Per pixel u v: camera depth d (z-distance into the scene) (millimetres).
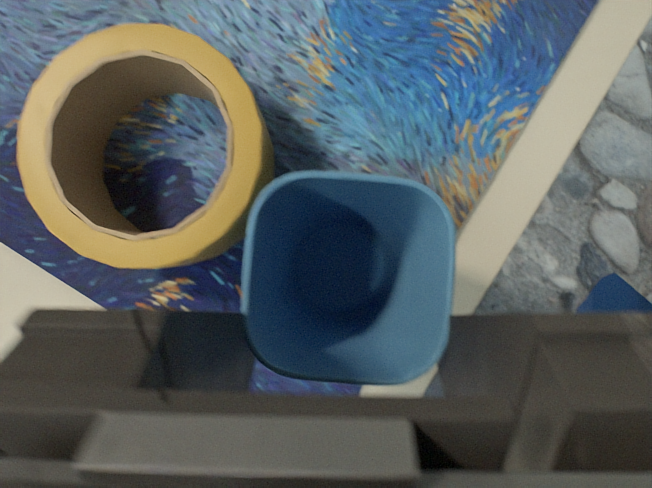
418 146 245
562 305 247
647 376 70
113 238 196
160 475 55
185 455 56
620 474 59
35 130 197
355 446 57
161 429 59
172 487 53
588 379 70
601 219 248
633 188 248
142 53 197
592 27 250
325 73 246
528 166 249
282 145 245
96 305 247
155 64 206
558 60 246
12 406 63
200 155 245
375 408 62
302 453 56
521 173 249
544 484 58
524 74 246
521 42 246
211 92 205
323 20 246
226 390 124
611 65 250
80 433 64
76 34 245
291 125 245
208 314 108
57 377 72
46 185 196
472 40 246
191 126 245
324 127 245
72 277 244
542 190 249
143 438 58
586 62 250
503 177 249
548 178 249
